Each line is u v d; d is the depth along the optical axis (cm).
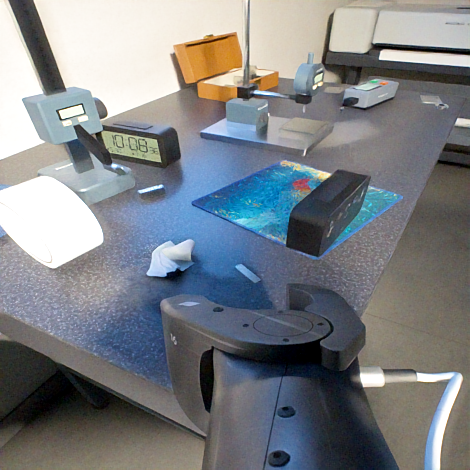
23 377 97.6
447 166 228.1
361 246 44.7
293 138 67.1
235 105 68.8
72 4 70.0
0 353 88.1
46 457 97.8
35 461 97.1
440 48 156.3
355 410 13.5
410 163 62.2
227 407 14.3
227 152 66.6
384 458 11.6
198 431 35.5
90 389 98.6
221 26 109.5
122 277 40.9
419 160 63.0
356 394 15.0
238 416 13.3
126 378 33.5
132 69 88.0
